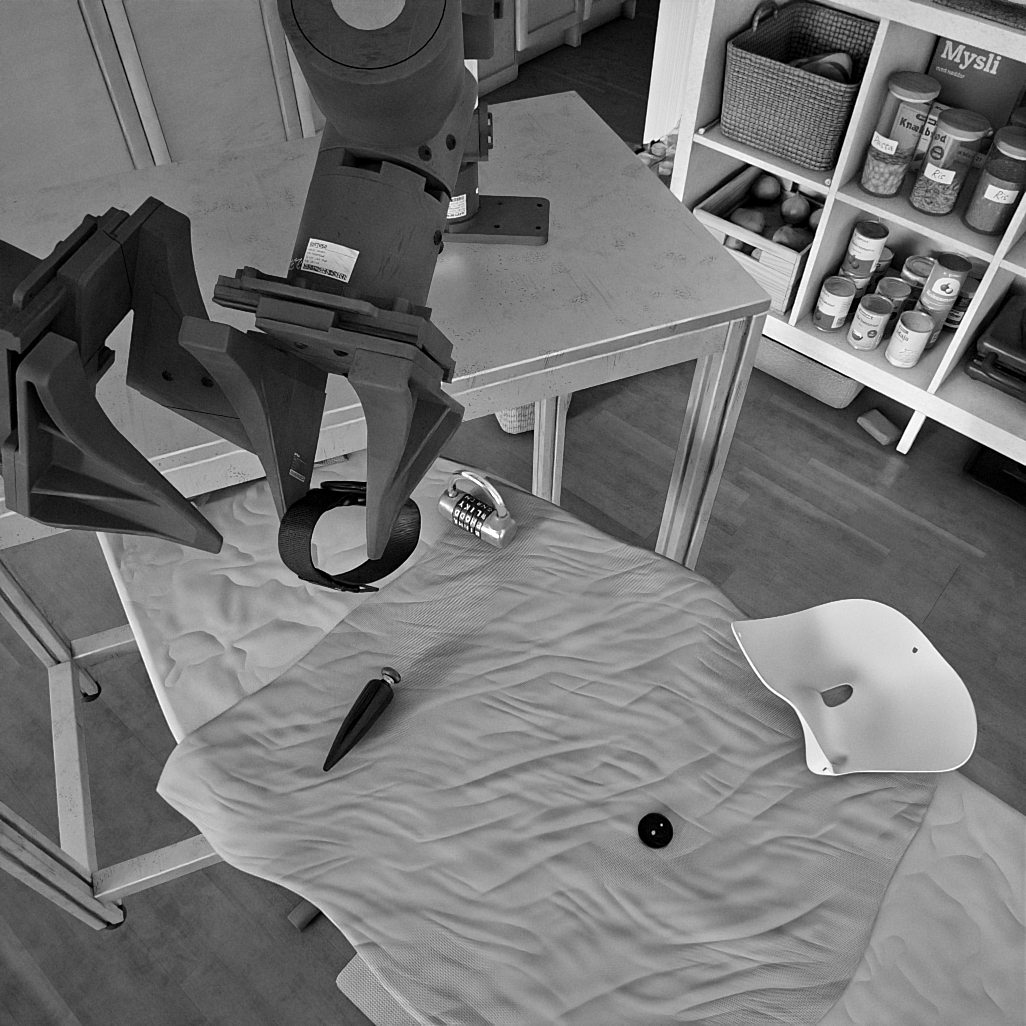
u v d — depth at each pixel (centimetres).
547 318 75.2
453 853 59.4
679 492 100.3
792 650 69.0
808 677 67.9
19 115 199.1
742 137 185.1
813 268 190.4
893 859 59.5
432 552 75.9
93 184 88.4
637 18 368.4
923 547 187.6
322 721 65.6
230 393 34.1
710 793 62.5
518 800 62.0
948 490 198.3
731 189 212.5
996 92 171.1
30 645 132.3
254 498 79.7
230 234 82.8
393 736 65.0
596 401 215.2
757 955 55.4
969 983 54.6
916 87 157.9
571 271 79.6
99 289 32.5
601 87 325.2
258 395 33.8
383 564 42.9
